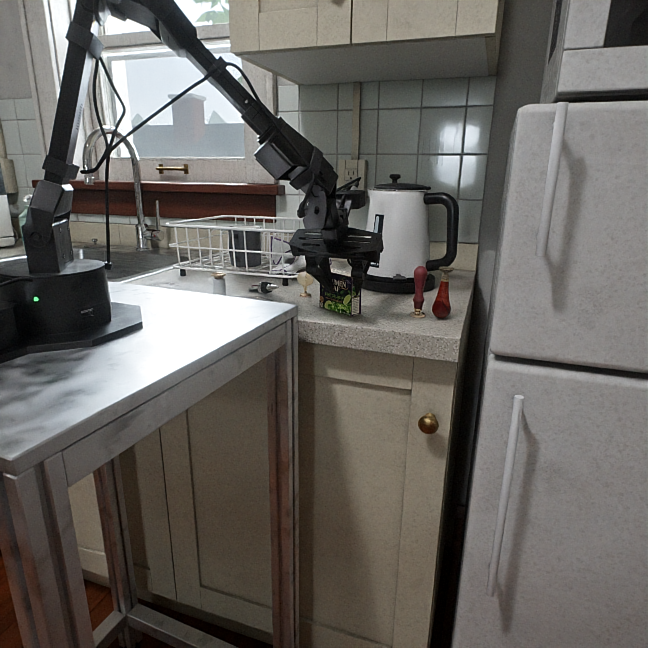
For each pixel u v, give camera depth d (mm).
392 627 991
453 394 799
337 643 1045
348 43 886
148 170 1649
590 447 671
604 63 589
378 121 1252
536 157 594
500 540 710
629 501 674
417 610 948
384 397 850
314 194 678
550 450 691
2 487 371
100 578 1381
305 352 869
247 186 1367
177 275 1163
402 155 1255
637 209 574
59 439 385
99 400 440
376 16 858
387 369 825
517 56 1117
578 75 601
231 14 941
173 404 515
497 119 1166
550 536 728
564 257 615
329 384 880
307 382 895
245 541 1062
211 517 1076
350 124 1277
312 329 817
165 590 1189
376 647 1011
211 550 1106
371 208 1025
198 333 628
